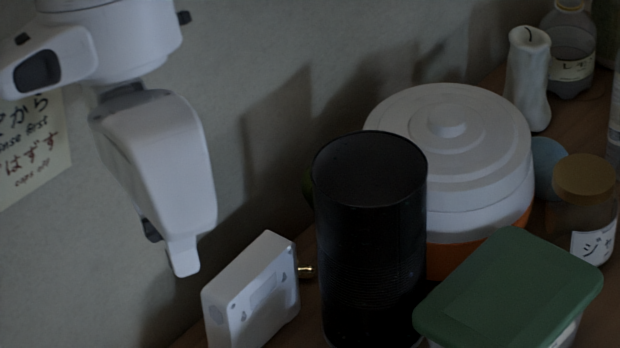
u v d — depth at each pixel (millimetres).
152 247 1295
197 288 1383
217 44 1237
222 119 1292
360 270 1273
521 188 1370
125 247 1262
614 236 1424
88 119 960
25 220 1140
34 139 1104
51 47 900
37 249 1168
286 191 1432
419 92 1419
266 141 1364
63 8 897
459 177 1335
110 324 1295
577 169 1384
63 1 896
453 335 1263
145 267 1300
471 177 1337
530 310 1280
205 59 1233
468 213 1346
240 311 1312
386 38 1452
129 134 891
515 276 1309
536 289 1298
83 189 1181
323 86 1400
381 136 1289
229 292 1298
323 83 1398
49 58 901
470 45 1600
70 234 1193
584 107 1615
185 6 1180
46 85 907
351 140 1290
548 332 1262
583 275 1309
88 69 909
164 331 1370
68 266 1210
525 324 1269
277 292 1355
